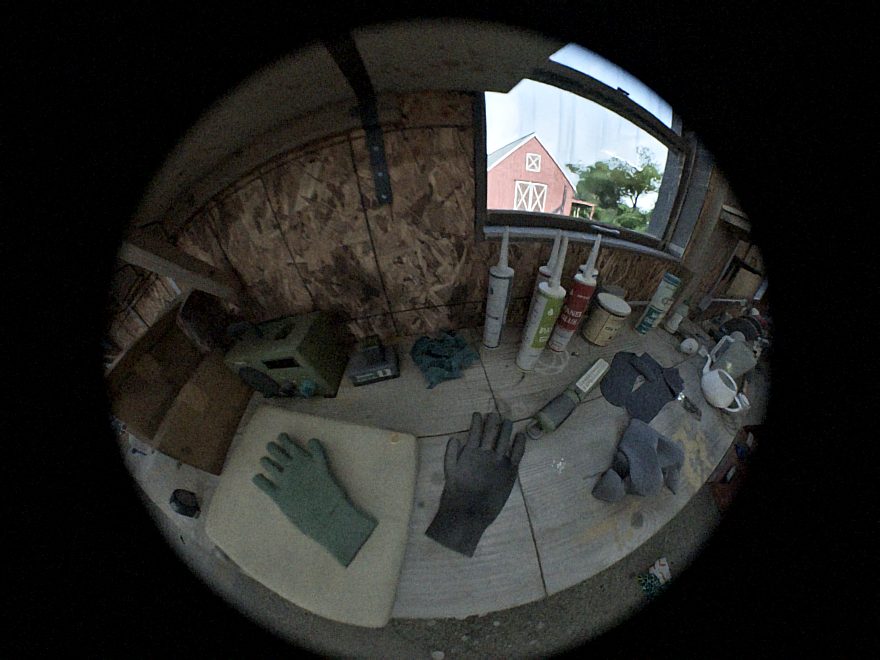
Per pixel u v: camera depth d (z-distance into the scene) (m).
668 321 0.439
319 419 0.295
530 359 0.369
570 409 0.288
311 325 0.325
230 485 0.172
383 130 0.190
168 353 0.179
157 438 0.112
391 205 0.294
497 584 0.132
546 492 0.221
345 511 0.171
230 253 0.271
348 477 0.223
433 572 0.154
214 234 0.225
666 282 0.312
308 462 0.215
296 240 0.303
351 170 0.233
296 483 0.188
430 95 0.151
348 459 0.244
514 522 0.197
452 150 0.229
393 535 0.180
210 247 0.240
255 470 0.206
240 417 0.338
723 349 0.250
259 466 0.213
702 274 0.347
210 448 0.223
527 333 0.342
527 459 0.267
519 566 0.147
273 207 0.241
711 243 0.239
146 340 0.111
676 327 0.410
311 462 0.216
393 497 0.219
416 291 0.442
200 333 0.395
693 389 0.263
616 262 0.403
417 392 0.391
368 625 0.075
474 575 0.147
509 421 0.301
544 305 0.277
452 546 0.174
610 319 0.367
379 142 0.203
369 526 0.162
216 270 0.240
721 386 0.180
